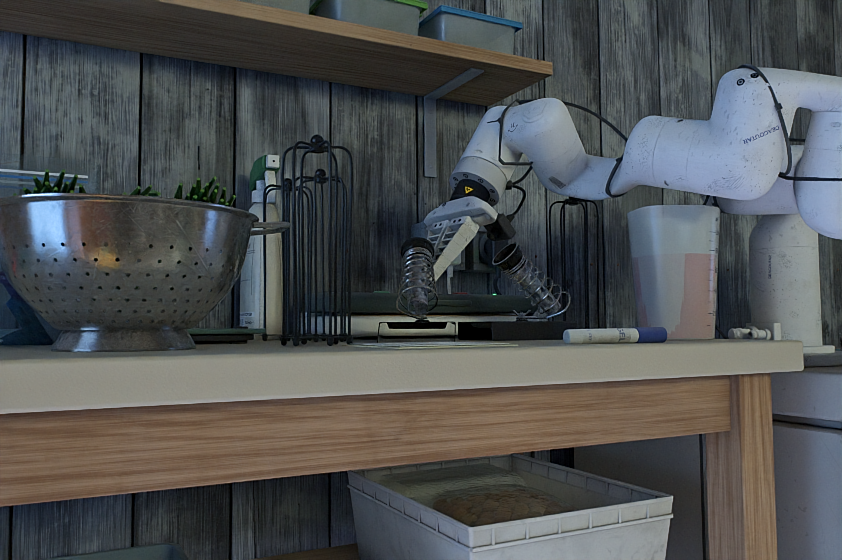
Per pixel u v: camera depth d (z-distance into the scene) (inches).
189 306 25.21
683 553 43.17
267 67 46.13
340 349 25.19
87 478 21.28
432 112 52.32
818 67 73.62
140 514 42.12
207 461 22.86
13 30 40.12
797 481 36.76
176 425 22.50
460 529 31.11
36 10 37.61
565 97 58.40
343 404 25.04
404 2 45.06
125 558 36.39
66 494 21.01
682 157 32.52
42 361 19.39
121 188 42.66
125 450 21.79
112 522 41.36
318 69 46.55
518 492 38.33
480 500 37.13
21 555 39.23
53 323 24.77
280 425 23.99
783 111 30.49
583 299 57.99
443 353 24.94
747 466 33.13
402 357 24.22
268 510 45.47
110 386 20.09
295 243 29.36
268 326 41.28
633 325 60.17
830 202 31.38
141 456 21.99
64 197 22.23
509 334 36.49
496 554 31.06
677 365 29.91
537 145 37.58
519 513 36.68
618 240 59.98
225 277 25.94
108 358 20.16
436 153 52.62
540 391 28.85
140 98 44.27
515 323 36.76
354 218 49.38
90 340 24.29
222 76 45.83
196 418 22.78
